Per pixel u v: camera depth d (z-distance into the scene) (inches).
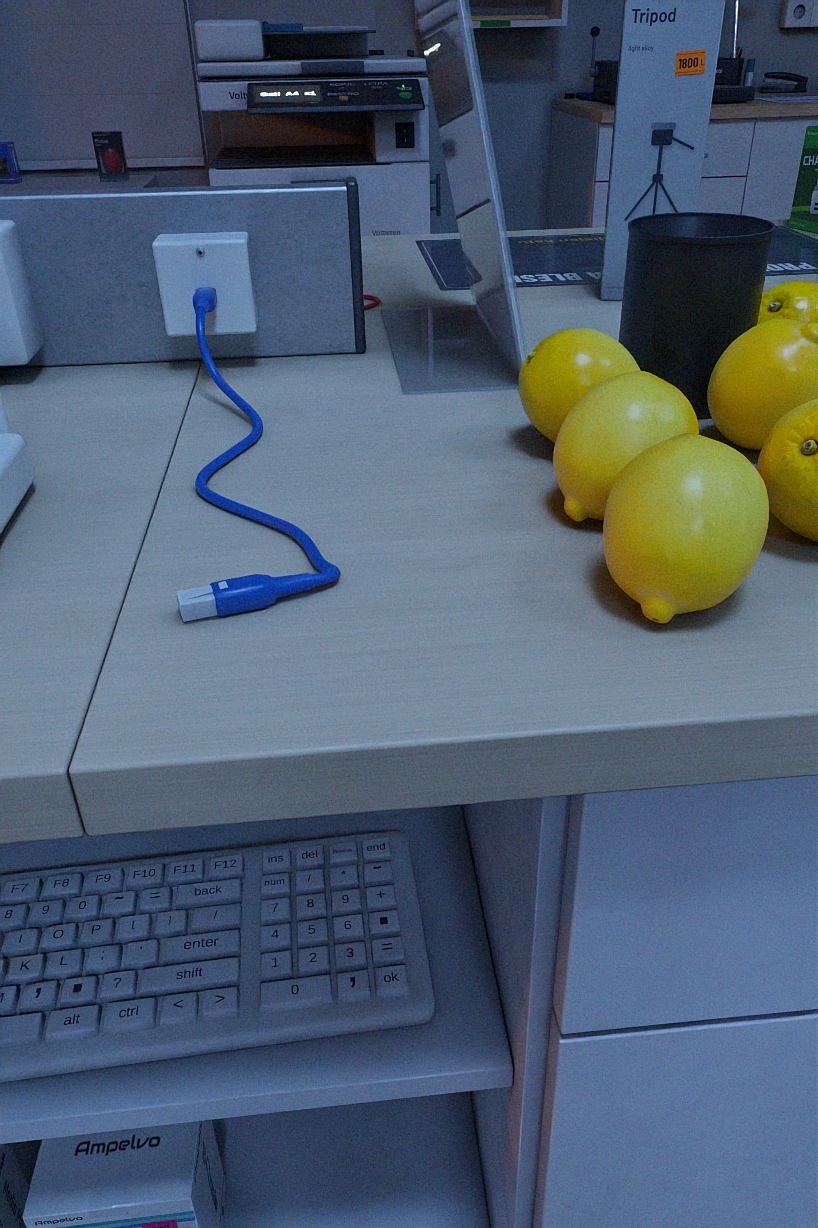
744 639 13.73
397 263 36.79
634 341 21.30
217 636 14.05
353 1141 28.80
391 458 19.86
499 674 13.09
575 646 13.65
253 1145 28.76
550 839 15.26
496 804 19.86
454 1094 30.00
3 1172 24.23
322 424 21.68
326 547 16.45
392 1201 27.32
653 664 13.23
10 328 23.59
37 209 23.73
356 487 18.62
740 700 12.49
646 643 13.69
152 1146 23.70
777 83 124.17
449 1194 27.45
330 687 12.90
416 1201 27.31
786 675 12.95
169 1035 20.06
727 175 107.11
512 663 13.31
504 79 120.65
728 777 12.74
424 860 24.83
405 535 16.79
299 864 23.52
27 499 18.39
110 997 20.62
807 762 12.74
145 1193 22.75
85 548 16.57
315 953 21.39
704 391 21.11
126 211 23.95
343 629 14.16
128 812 11.99
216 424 21.80
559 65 120.47
